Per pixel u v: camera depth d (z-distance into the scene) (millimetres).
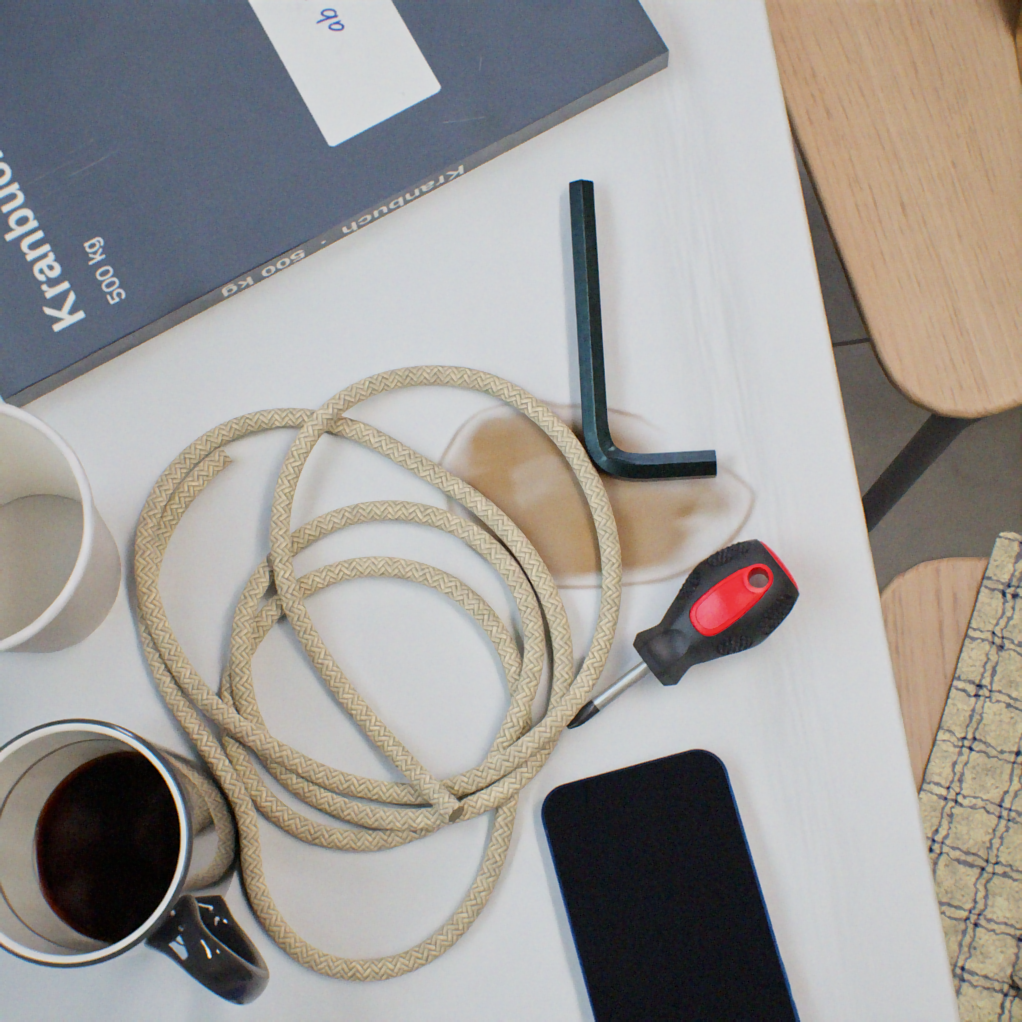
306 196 724
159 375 727
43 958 589
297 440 704
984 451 1461
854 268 1025
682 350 721
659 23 749
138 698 701
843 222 1031
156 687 702
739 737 689
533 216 735
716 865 671
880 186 1034
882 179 1035
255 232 722
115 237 724
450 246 733
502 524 701
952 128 1039
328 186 725
